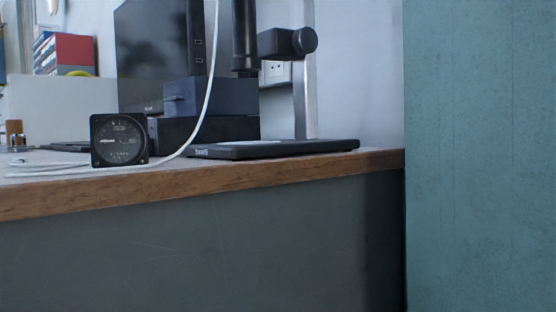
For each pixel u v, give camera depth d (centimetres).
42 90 128.0
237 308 51.9
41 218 39.3
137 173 42.5
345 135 79.7
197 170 46.1
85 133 135.3
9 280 37.9
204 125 70.3
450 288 50.8
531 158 42.9
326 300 60.5
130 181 42.0
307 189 57.9
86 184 39.6
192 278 48.3
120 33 131.3
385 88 71.7
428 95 51.5
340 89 80.0
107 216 42.7
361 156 61.0
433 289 52.6
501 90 44.8
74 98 133.2
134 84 124.0
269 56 62.7
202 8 95.4
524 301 44.3
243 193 52.0
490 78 45.6
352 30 76.8
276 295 55.3
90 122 47.2
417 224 53.8
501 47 44.5
